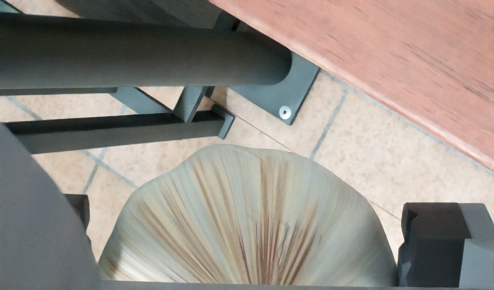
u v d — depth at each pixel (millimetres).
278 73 1226
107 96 1370
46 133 972
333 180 194
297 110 1250
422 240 177
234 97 1292
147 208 188
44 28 829
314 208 187
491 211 1163
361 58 376
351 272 188
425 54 366
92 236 1392
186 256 183
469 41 359
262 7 391
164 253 184
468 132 361
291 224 185
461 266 179
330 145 1242
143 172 1353
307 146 1254
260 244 184
